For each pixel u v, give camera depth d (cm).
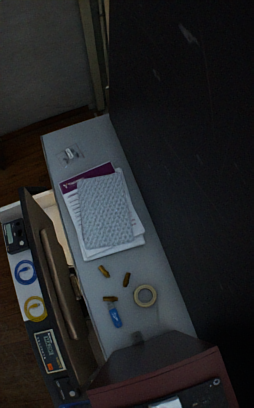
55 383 90.5
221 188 32.2
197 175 37.5
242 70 21.4
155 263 65.9
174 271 62.8
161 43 34.2
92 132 80.7
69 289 86.0
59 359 93.9
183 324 60.1
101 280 64.9
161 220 61.3
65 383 90.6
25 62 164.8
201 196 38.2
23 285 108.8
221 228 35.0
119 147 78.3
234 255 33.3
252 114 22.4
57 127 226.4
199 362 26.0
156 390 25.1
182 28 27.7
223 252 36.2
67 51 169.9
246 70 20.9
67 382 91.1
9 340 164.4
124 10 41.7
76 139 80.1
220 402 23.3
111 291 63.8
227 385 24.7
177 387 25.1
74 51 172.0
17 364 157.8
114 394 25.1
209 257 41.3
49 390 91.8
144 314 61.5
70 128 81.7
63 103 213.9
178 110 36.8
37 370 156.5
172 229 55.5
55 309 69.1
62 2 133.4
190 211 43.7
